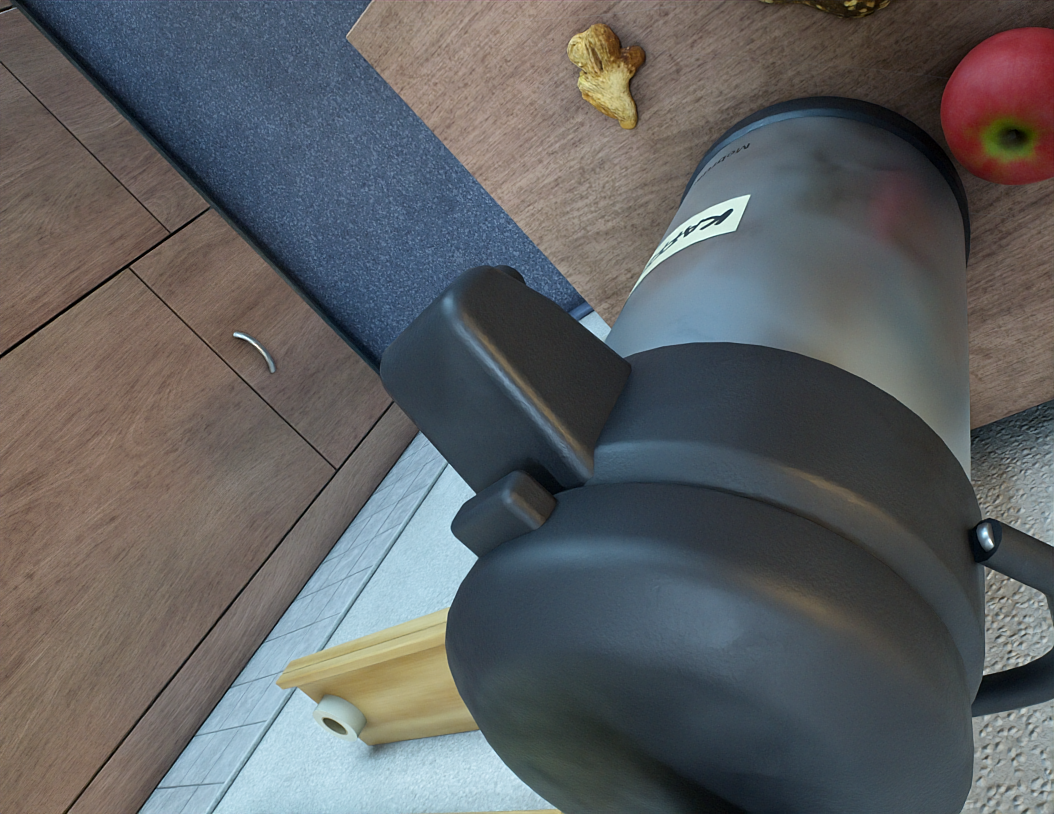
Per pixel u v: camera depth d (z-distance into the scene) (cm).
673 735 20.7
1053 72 31.9
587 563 20.1
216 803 103.2
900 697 18.2
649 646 19.2
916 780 19.0
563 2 44.3
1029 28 33.9
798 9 39.8
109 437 144.1
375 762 80.6
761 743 19.4
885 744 18.5
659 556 19.3
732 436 21.7
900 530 20.5
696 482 21.4
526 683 22.1
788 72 41.9
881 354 25.9
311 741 97.0
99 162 164.2
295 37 154.2
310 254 189.1
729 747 20.0
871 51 39.6
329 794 82.4
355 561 143.9
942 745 18.8
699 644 18.7
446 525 123.8
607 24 44.1
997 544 22.0
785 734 18.8
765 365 23.9
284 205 182.8
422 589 109.9
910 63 39.2
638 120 46.9
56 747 120.0
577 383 24.1
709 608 18.6
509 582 21.6
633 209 50.7
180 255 167.8
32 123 156.9
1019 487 46.6
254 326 173.1
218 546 149.6
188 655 138.5
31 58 162.0
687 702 19.5
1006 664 38.6
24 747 117.3
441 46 48.9
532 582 21.0
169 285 163.6
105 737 124.9
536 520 22.0
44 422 137.6
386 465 181.4
